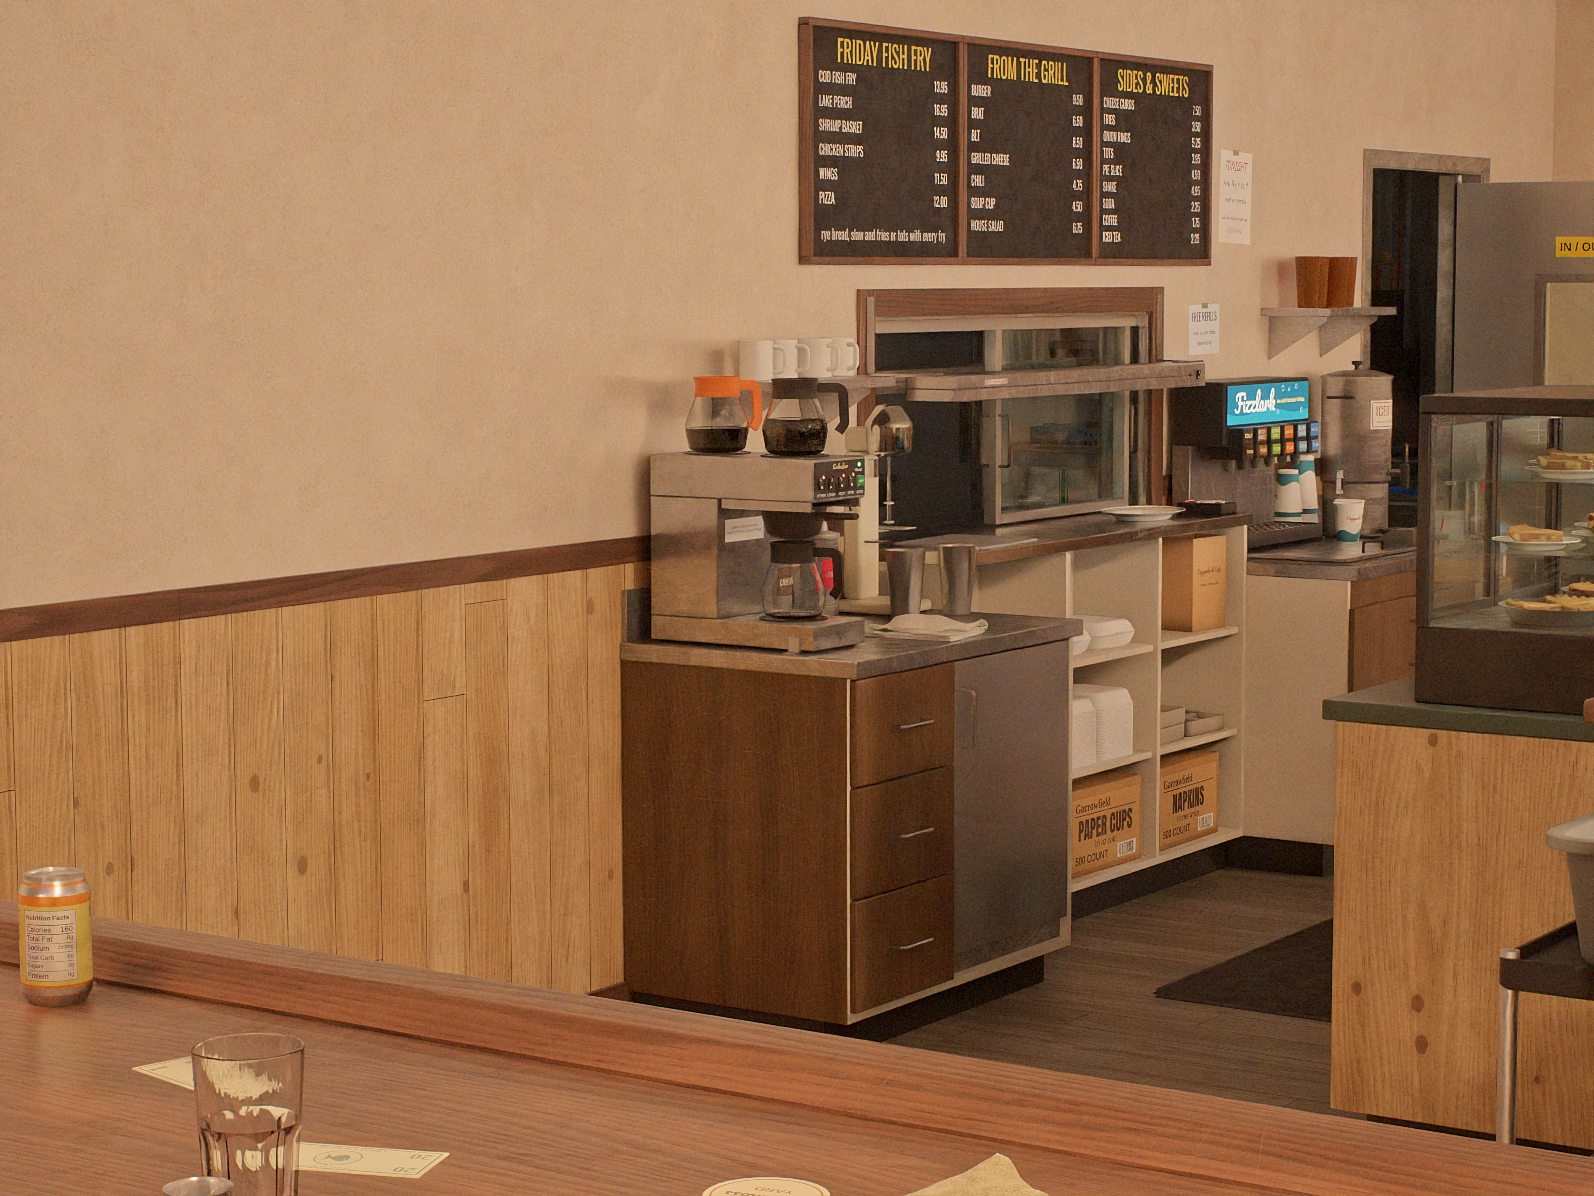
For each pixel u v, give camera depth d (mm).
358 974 2881
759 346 7247
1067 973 7824
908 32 7931
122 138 5790
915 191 8022
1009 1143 2421
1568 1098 5928
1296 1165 2307
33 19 5597
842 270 7804
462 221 6598
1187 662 9221
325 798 6348
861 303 7862
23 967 2888
